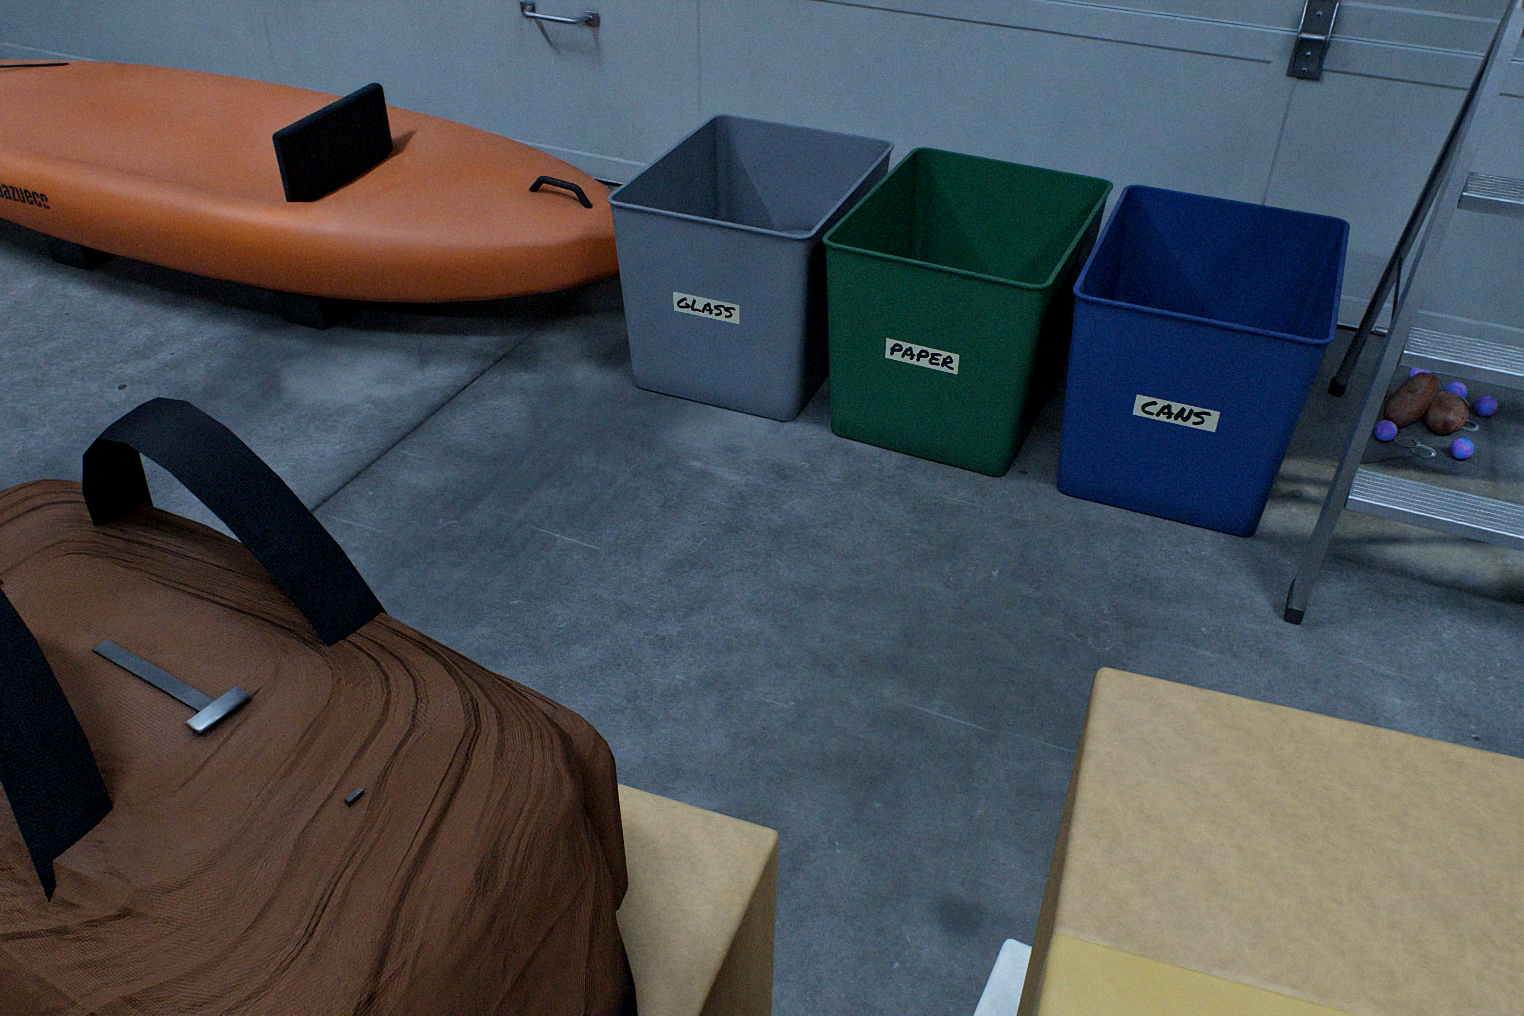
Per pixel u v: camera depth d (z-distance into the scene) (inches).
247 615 20.13
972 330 78.47
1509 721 67.15
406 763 17.96
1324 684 69.13
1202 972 14.03
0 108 105.58
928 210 94.34
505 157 96.97
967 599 74.28
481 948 17.84
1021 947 25.29
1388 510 69.32
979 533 79.35
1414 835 15.60
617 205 83.50
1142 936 14.38
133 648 19.46
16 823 16.85
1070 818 15.96
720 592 74.40
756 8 106.85
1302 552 78.39
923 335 80.15
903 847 59.88
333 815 17.13
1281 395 72.91
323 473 83.27
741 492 82.39
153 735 18.05
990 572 76.30
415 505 80.65
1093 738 16.82
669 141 116.81
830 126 109.73
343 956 16.29
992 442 82.57
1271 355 71.76
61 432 86.57
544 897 18.88
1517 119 88.95
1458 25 87.32
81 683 18.85
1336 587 75.75
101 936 16.09
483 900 17.72
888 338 81.38
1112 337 74.91
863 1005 53.29
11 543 21.49
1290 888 14.94
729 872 25.64
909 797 62.31
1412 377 88.84
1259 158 97.00
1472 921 14.62
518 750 18.94
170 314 100.12
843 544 78.23
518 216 90.02
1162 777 16.28
